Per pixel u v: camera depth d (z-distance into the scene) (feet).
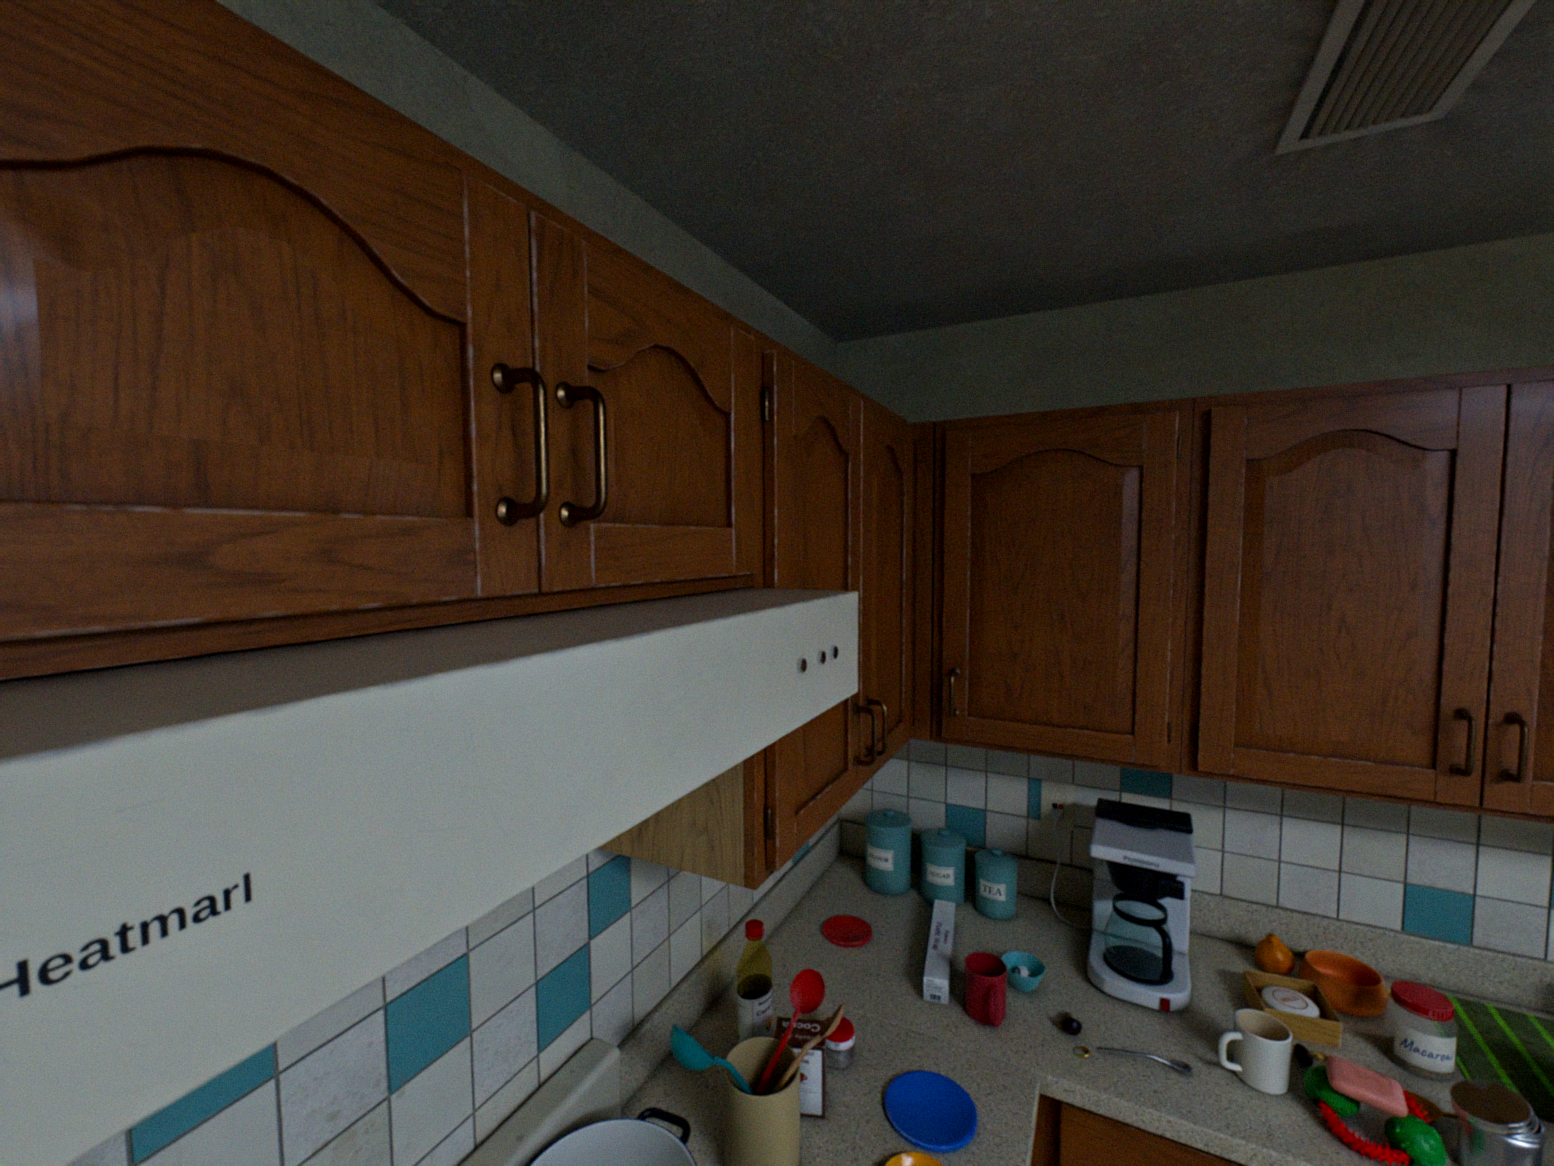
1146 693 4.333
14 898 0.591
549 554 1.696
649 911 3.833
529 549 1.637
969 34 2.473
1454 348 4.330
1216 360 4.924
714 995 4.420
